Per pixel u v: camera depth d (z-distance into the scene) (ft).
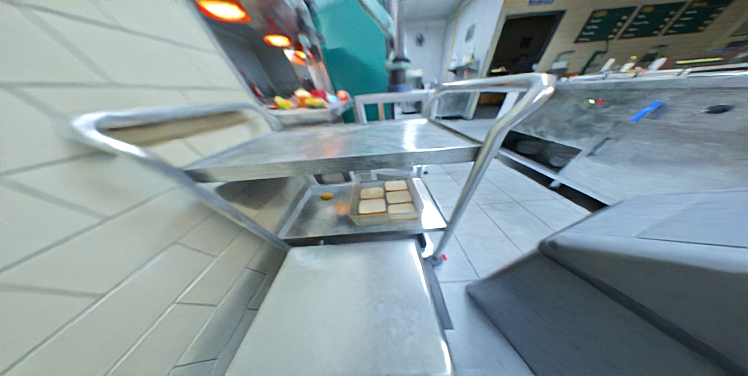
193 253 1.024
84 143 0.633
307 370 0.681
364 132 1.439
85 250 0.668
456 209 1.179
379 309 0.852
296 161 0.834
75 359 0.618
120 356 0.715
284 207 1.983
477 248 2.860
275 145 1.269
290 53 5.866
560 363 1.238
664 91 2.262
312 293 0.947
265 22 2.665
